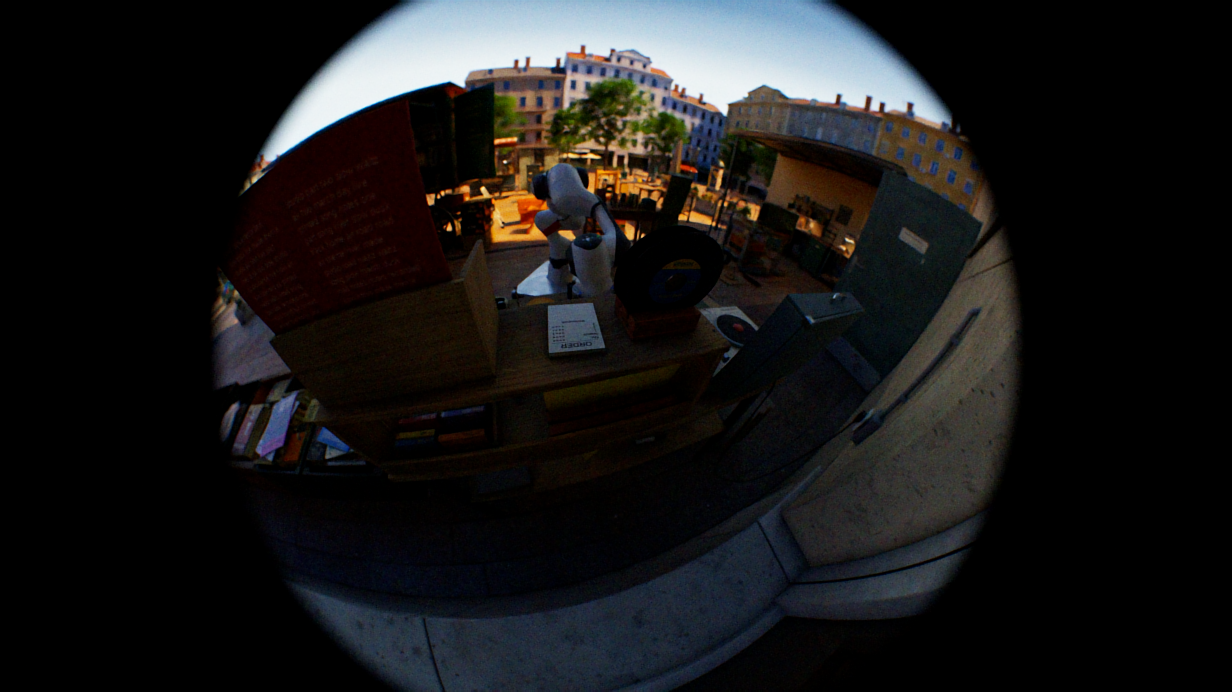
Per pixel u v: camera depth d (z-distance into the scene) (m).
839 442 0.831
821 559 0.328
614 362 0.348
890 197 1.012
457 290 0.203
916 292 1.047
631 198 2.387
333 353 0.166
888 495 0.215
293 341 0.123
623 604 0.339
